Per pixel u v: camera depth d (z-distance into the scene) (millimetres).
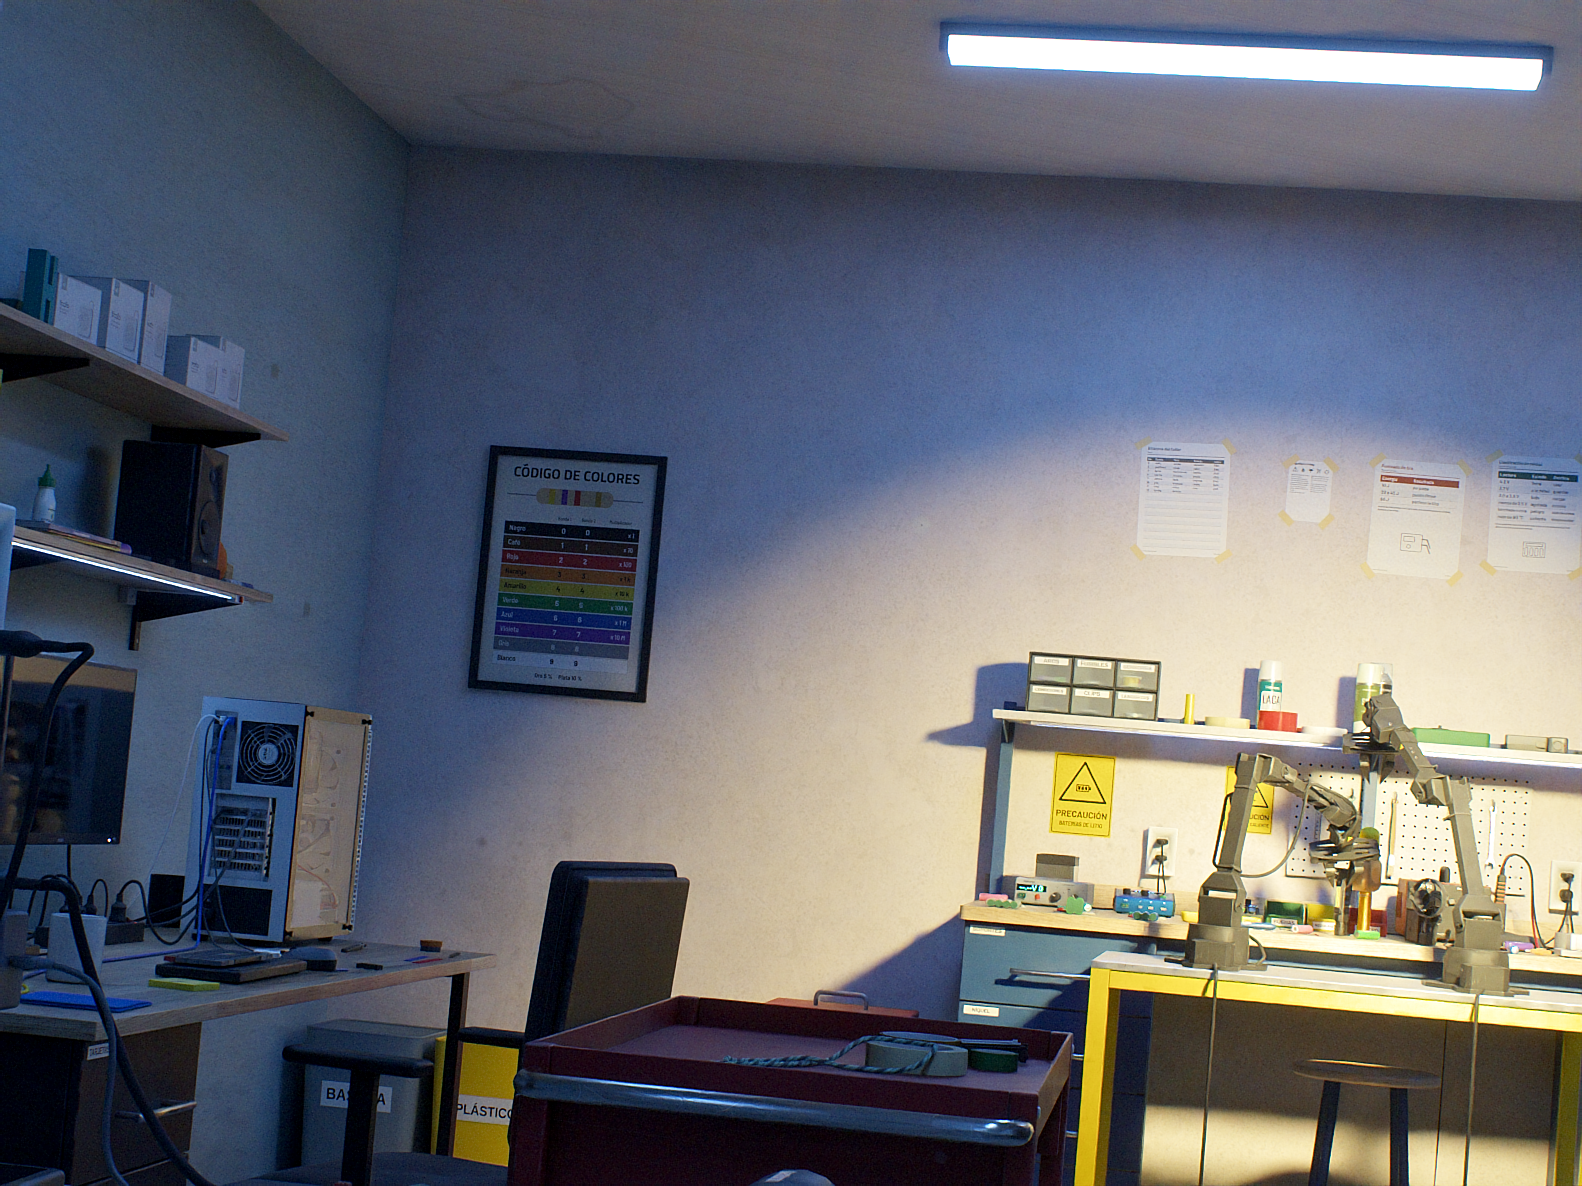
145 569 4753
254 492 5981
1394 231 6542
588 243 6841
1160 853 6490
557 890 3923
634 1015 2790
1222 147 6269
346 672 6723
